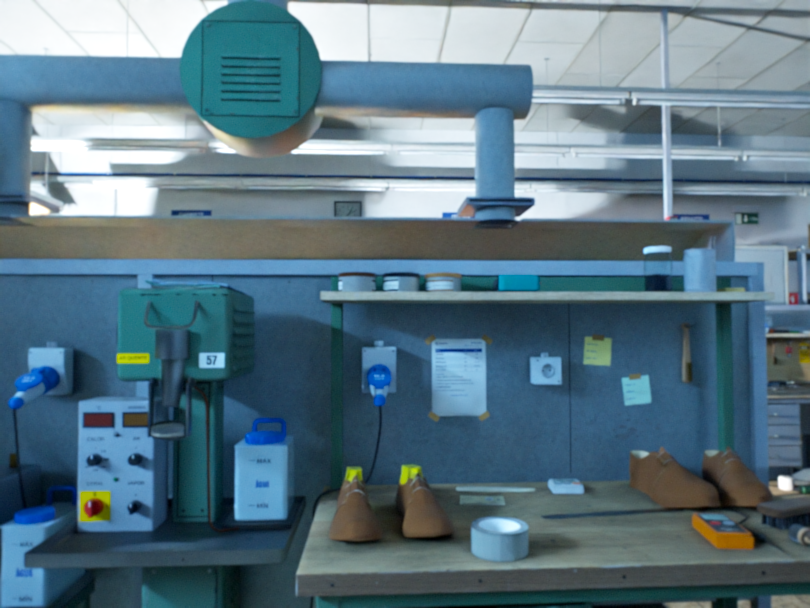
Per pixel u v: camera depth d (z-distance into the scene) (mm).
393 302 1575
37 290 1643
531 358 1681
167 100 1759
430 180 7265
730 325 1667
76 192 7028
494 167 1796
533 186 6704
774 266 4615
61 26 4794
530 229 1912
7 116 1728
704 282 1532
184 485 1452
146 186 6481
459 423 1693
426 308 1700
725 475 1449
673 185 6798
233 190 7130
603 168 7389
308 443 1668
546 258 2064
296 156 7186
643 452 1632
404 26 4820
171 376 1285
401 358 1691
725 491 1407
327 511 1392
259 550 1204
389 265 1679
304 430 1669
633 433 1720
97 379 1643
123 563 1188
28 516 1380
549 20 4732
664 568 1065
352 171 7217
